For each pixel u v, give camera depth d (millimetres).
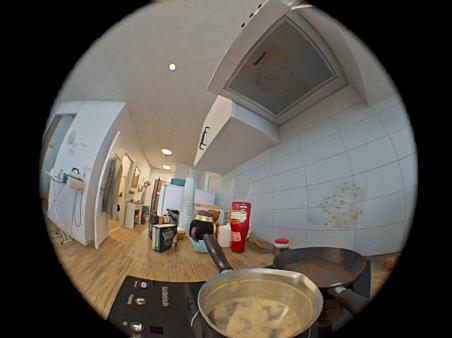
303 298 64
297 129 487
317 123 374
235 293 117
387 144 93
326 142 335
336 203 268
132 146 2335
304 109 432
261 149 682
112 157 1275
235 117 454
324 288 68
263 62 265
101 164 1132
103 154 1142
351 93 193
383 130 99
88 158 851
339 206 255
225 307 92
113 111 1157
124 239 1502
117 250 997
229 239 439
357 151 212
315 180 367
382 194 112
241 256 340
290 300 80
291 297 82
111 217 1381
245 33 159
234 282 124
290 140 517
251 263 281
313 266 183
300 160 449
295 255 253
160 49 613
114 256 807
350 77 135
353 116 211
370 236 115
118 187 1599
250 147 675
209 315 71
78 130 680
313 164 385
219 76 344
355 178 216
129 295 56
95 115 920
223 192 1128
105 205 1140
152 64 792
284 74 293
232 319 66
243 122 474
